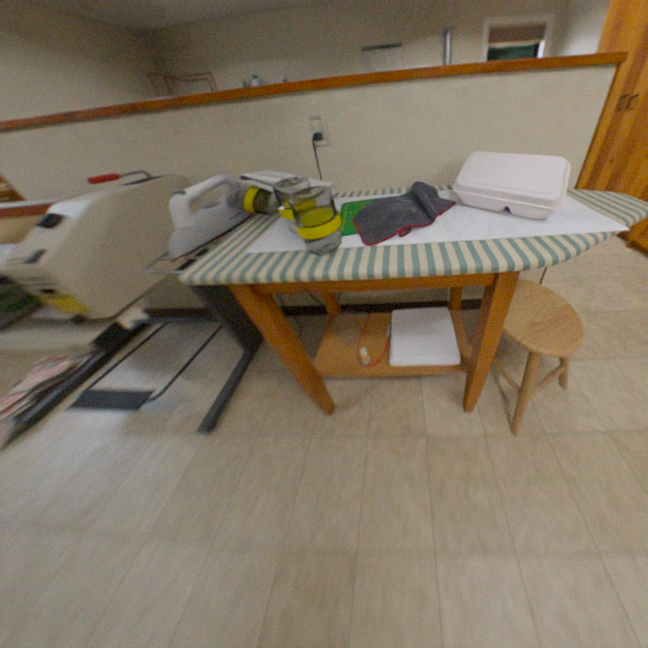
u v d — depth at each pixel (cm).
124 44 237.3
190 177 79.6
